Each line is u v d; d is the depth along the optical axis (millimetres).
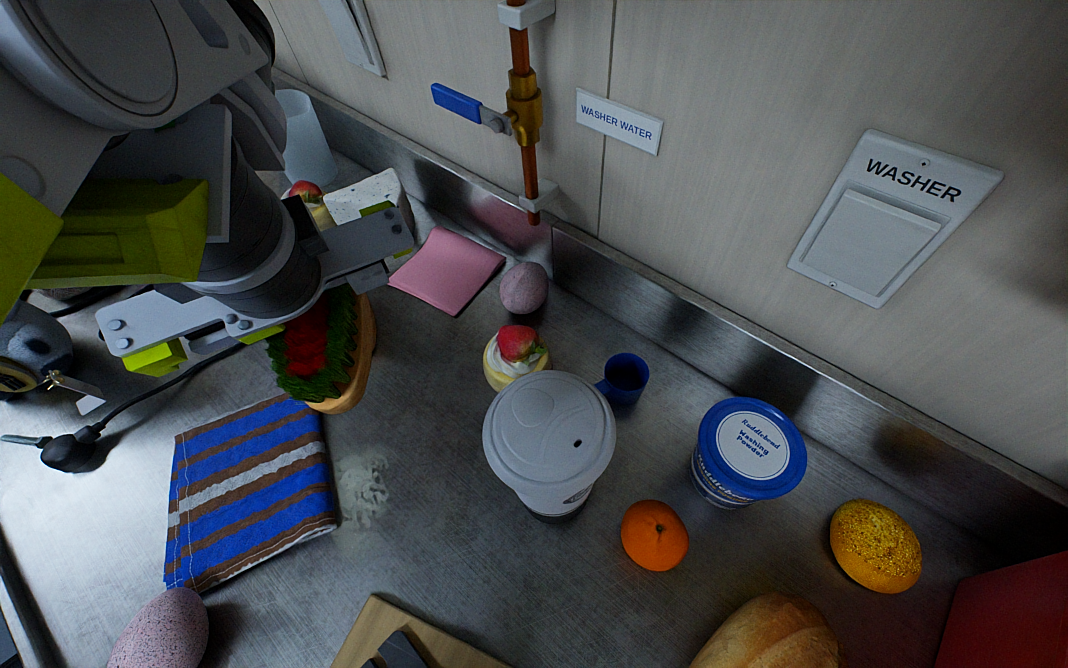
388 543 417
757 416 395
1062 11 199
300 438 463
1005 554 401
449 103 412
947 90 240
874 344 373
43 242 90
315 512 416
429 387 511
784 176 328
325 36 607
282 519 417
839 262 327
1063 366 292
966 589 373
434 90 414
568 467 285
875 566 373
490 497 440
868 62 254
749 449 378
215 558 399
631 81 357
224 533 411
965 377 340
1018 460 358
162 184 144
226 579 394
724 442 382
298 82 726
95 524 432
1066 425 316
